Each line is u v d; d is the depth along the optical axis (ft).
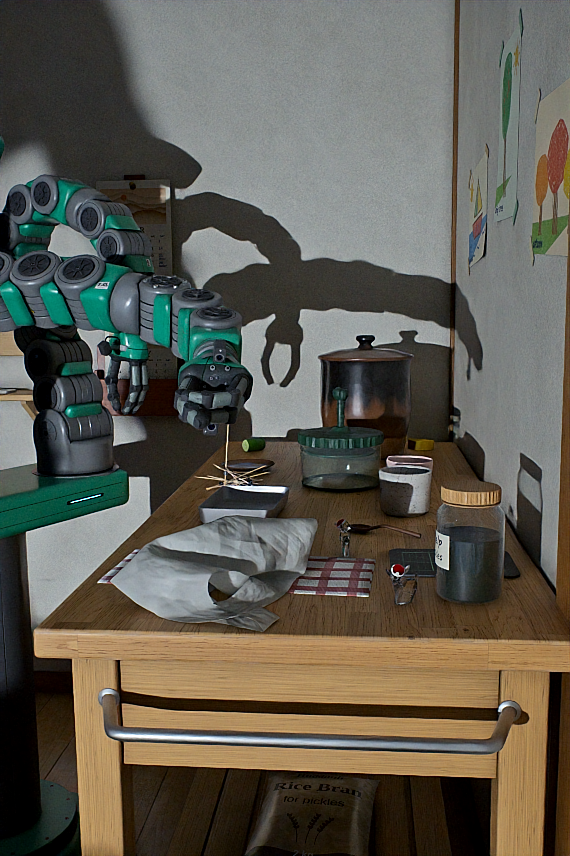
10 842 5.757
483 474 6.149
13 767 5.775
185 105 8.113
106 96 8.170
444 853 5.138
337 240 8.159
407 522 4.988
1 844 5.736
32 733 5.912
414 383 8.282
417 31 7.828
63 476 5.922
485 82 6.067
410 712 3.468
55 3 8.092
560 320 3.732
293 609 3.577
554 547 3.841
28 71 8.204
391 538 4.650
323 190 8.106
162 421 8.567
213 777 6.006
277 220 8.185
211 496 5.286
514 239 4.886
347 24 7.876
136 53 8.088
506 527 4.850
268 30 7.948
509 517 5.039
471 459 6.843
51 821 5.991
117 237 5.521
